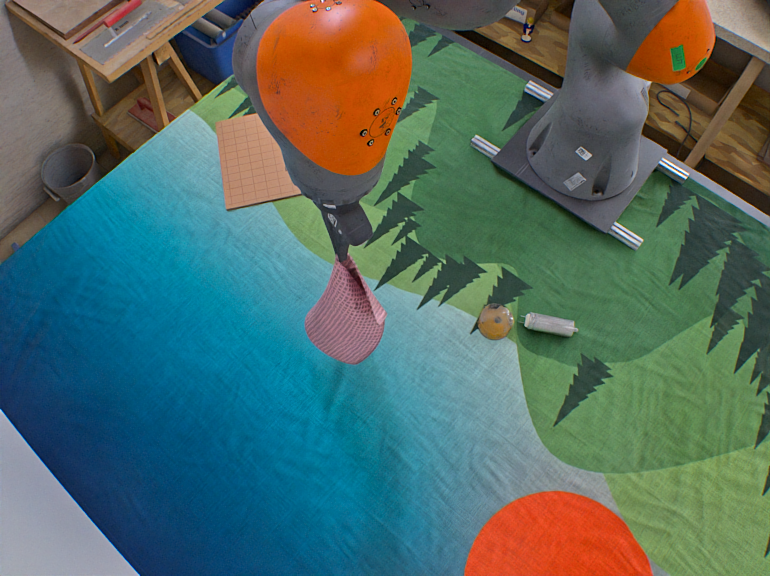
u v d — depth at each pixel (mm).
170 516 941
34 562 640
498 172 1246
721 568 887
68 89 2112
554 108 1130
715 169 2351
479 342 1073
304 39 425
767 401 1011
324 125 460
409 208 1207
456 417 1012
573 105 1051
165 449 992
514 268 1141
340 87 430
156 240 1183
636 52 845
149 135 2131
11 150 2060
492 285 1125
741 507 929
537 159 1195
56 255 1171
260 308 1111
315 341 954
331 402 1027
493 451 984
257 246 1172
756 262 1140
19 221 2274
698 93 2151
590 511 936
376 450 988
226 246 1173
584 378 1039
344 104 441
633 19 780
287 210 1210
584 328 1082
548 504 943
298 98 446
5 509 694
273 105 467
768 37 1613
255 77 472
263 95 470
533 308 1102
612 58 916
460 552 913
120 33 1601
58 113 2138
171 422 1013
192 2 1658
